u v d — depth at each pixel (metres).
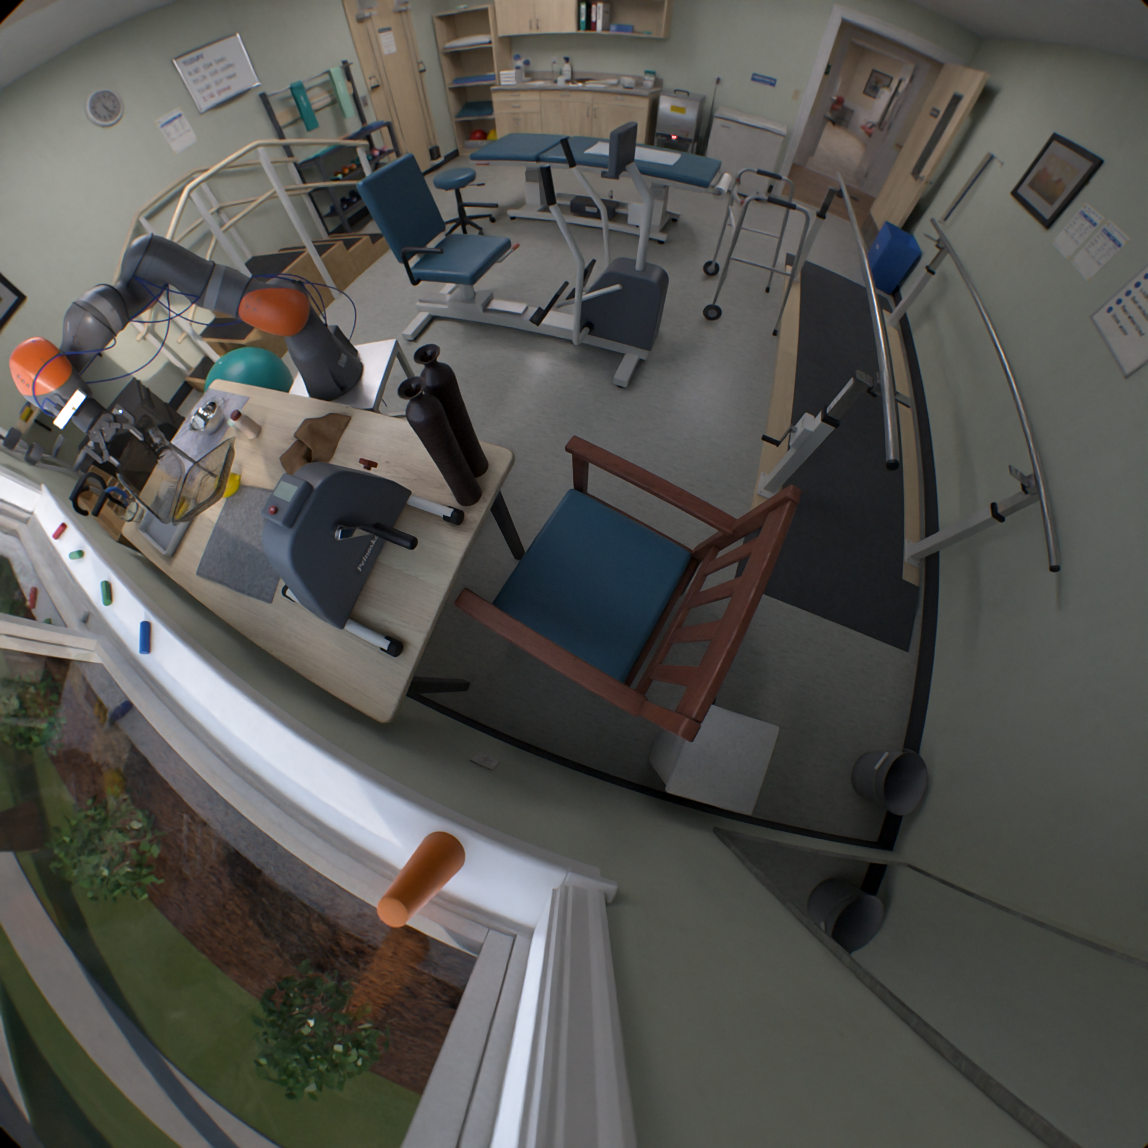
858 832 1.286
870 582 1.594
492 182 2.860
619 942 0.372
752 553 0.762
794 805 1.340
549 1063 0.163
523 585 1.132
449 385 0.626
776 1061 0.184
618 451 1.803
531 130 2.692
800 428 1.279
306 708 0.732
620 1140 0.098
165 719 0.472
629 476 1.000
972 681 1.139
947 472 1.610
